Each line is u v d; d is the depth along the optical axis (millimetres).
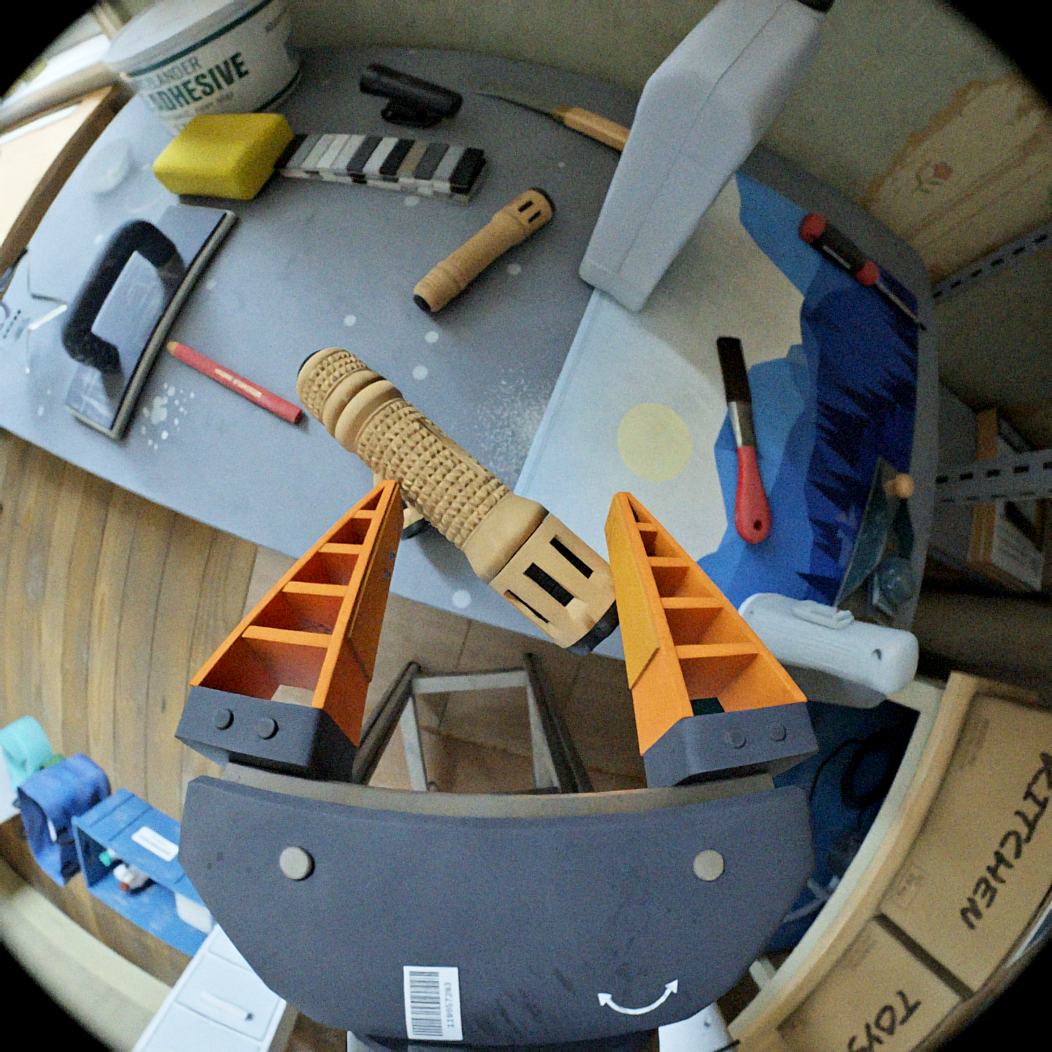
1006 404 532
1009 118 133
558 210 320
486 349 310
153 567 991
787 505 324
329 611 99
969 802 324
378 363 303
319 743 69
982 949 169
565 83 329
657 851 57
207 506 288
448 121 316
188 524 1008
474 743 1055
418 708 1044
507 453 309
